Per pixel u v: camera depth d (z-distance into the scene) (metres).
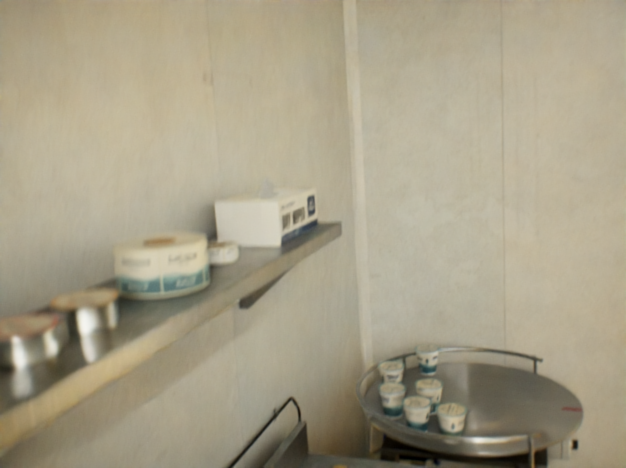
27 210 0.818
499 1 1.960
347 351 2.126
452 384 1.913
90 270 0.931
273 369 1.552
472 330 2.171
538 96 1.974
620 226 1.968
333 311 1.986
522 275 2.086
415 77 2.079
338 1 2.032
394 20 2.067
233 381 1.355
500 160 2.043
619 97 1.905
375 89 2.126
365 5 2.087
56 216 0.867
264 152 1.502
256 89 1.461
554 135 1.980
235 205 1.170
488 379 1.934
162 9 1.105
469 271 2.138
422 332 2.227
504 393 1.833
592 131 1.945
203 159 1.236
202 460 1.233
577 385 2.095
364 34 2.104
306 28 1.763
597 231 1.991
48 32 0.853
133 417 1.028
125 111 1.008
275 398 1.564
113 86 0.980
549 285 2.066
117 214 0.989
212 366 1.270
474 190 2.085
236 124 1.367
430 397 1.655
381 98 2.125
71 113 0.894
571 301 2.053
